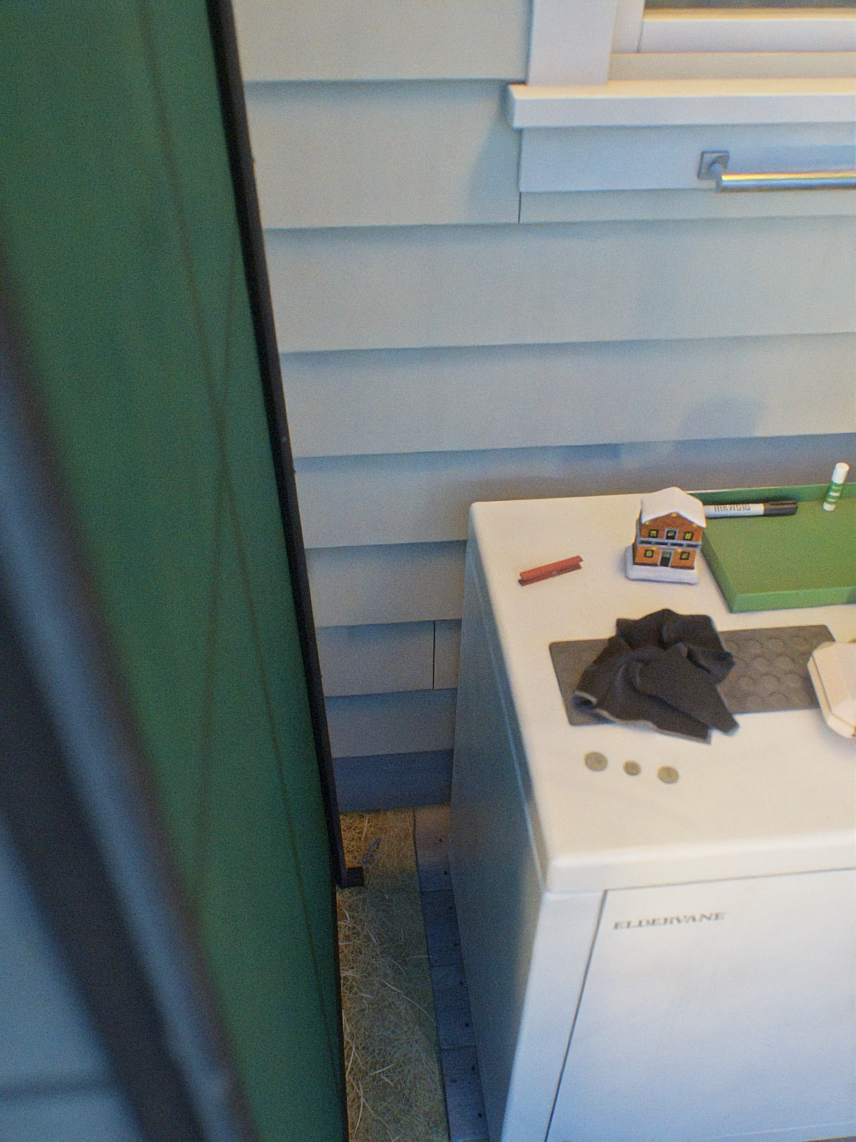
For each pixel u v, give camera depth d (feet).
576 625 4.108
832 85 3.958
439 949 6.095
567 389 4.789
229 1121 1.290
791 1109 4.946
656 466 5.147
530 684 3.873
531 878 3.672
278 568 3.770
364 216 4.134
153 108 1.771
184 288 1.957
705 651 3.905
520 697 3.830
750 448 5.145
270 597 3.308
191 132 2.291
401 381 4.670
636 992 3.987
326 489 5.011
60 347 1.022
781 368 4.850
